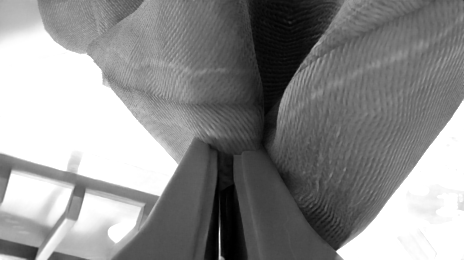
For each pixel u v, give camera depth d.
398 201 0.607
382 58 0.077
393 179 0.086
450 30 0.077
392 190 0.087
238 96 0.092
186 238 0.072
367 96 0.079
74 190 0.563
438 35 0.076
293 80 0.084
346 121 0.081
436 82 0.080
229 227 0.092
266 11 0.107
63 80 0.484
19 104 0.529
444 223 0.483
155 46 0.100
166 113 0.101
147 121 0.107
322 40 0.082
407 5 0.076
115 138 0.562
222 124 0.093
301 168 0.087
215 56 0.093
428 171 0.394
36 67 0.473
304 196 0.093
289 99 0.084
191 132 0.098
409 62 0.077
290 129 0.085
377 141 0.082
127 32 0.112
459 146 0.363
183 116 0.097
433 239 0.623
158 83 0.100
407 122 0.081
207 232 0.075
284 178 0.091
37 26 0.171
